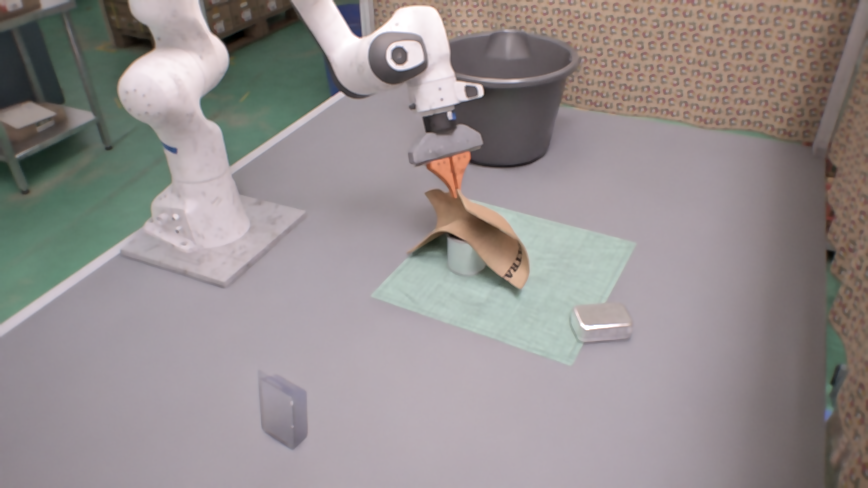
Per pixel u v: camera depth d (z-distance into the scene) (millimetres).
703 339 1117
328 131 1816
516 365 1081
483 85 1441
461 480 908
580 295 1218
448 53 1182
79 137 3837
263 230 1396
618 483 896
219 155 1284
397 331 1155
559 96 1545
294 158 1693
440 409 1011
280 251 1361
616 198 1491
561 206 1470
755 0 1567
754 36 1612
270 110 4064
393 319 1181
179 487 910
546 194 1514
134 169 3493
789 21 1569
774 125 1699
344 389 1049
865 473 807
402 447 955
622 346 1109
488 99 1481
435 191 1374
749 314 1164
